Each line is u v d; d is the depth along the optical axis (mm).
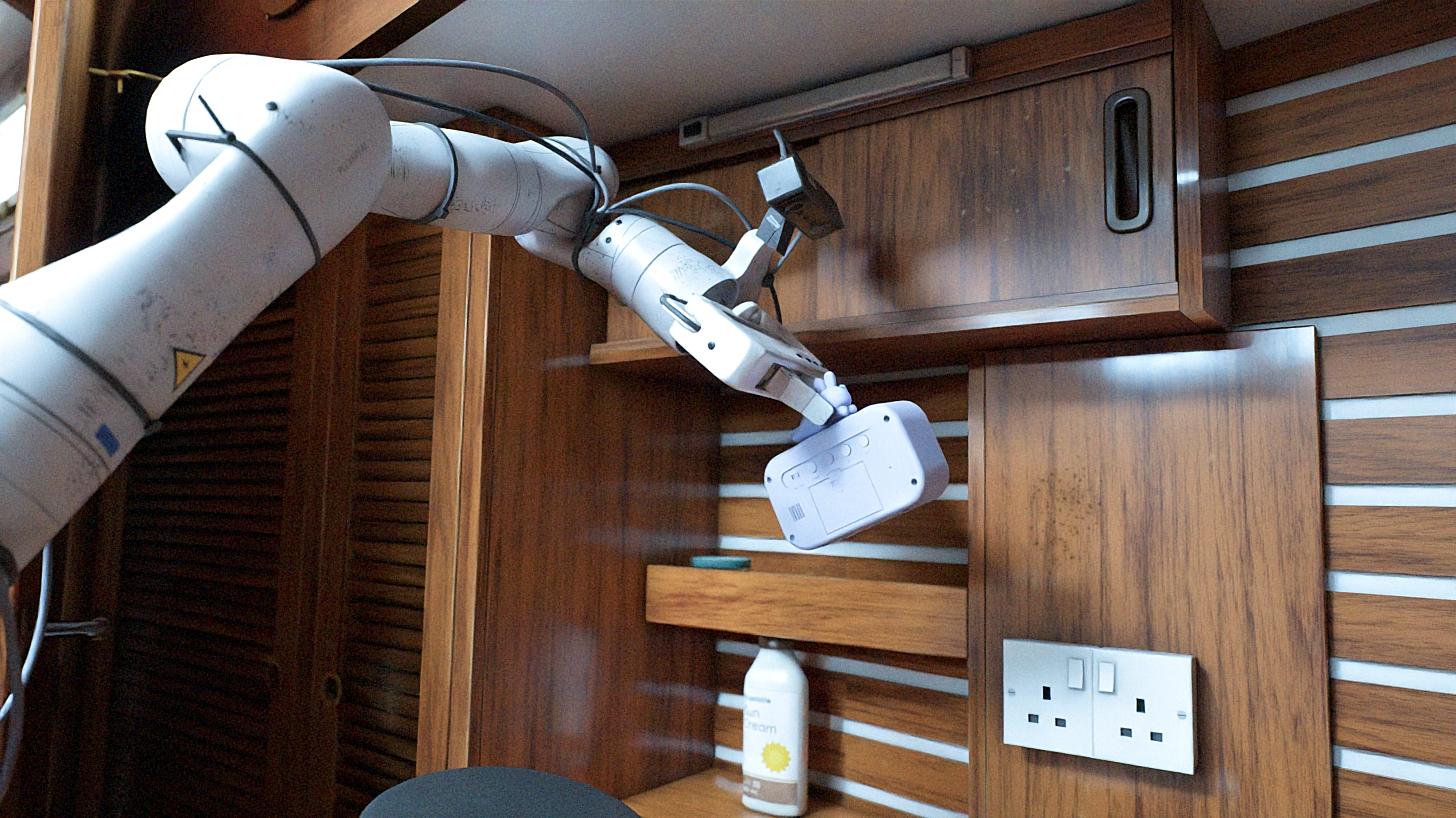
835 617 951
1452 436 673
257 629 1133
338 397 1064
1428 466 682
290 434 1114
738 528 1195
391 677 974
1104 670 771
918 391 1020
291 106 487
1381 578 703
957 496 980
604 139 1042
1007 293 778
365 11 803
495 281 939
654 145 1010
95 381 419
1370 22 731
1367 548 706
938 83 815
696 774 1157
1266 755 728
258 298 491
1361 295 721
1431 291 689
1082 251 746
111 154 1375
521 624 950
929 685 988
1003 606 855
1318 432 727
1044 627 832
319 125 497
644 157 1017
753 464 1186
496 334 938
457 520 930
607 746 1042
